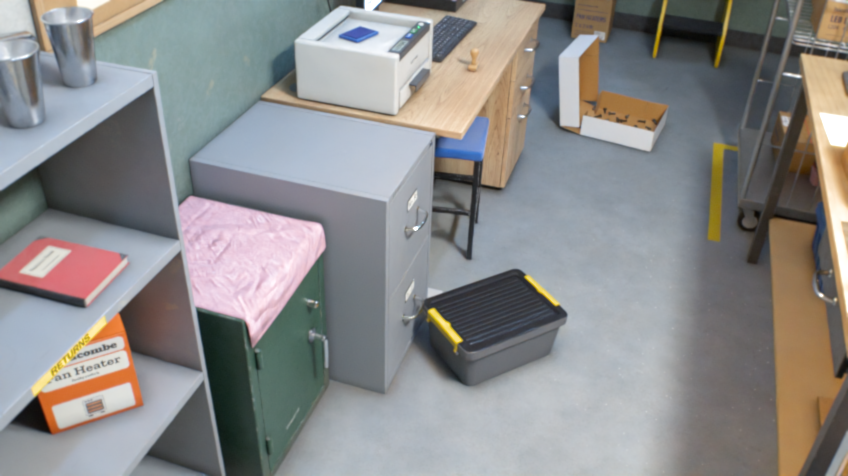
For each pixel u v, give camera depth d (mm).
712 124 4176
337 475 2239
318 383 2429
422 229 2520
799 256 2826
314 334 2267
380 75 2413
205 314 1862
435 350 2680
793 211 3200
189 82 2164
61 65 1351
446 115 2501
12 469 1602
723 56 4989
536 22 3425
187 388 1816
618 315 2862
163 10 1981
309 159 2263
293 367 2201
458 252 3147
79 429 1700
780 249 2858
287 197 2196
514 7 3377
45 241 1589
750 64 4900
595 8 4992
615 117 4192
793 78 4747
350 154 2295
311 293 2217
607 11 4977
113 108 1350
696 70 4778
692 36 5199
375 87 2441
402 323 2527
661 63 4845
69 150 1610
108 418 1730
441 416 2437
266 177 2182
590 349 2709
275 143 2333
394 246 2254
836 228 1808
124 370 1690
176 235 1641
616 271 3080
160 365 1873
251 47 2450
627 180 3658
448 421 2422
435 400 2492
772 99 2988
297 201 2192
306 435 2355
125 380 1705
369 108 2489
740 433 2413
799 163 3409
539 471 2275
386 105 2463
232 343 1887
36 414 1728
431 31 2649
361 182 2169
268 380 2050
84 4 1682
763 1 4937
